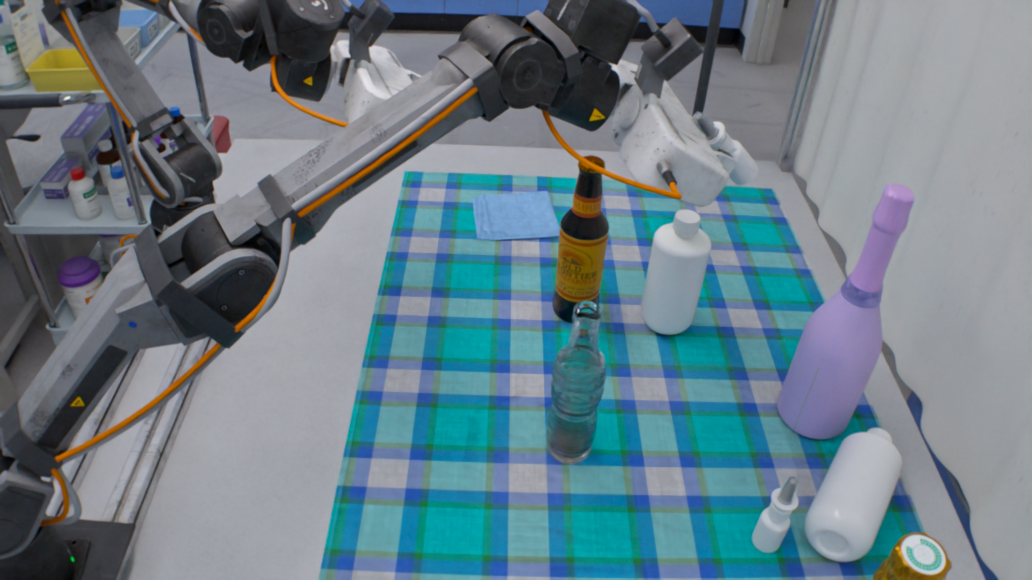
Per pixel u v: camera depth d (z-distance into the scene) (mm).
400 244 1159
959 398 843
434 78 610
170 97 3429
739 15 4044
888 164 1030
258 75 3630
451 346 996
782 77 3920
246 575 734
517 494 826
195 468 828
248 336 993
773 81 3870
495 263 1134
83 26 887
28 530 582
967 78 843
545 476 846
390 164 604
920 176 961
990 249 815
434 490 825
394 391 932
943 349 909
